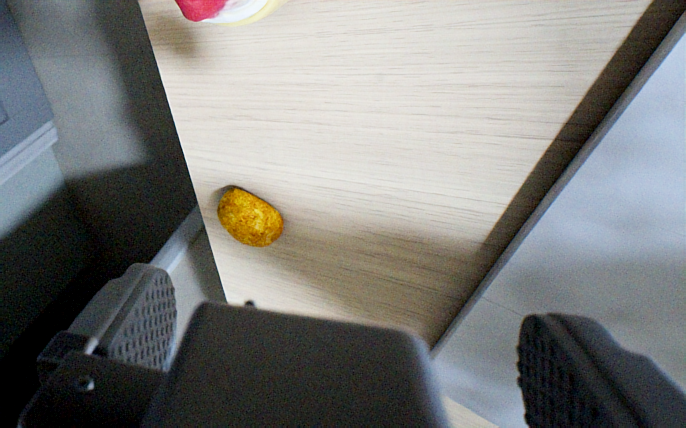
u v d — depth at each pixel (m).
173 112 0.414
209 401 0.056
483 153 0.269
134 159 1.711
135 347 0.126
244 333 0.067
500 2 0.232
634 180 0.223
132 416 0.083
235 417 0.054
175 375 0.061
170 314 0.153
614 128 0.218
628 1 0.205
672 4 0.198
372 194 0.327
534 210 0.265
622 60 0.215
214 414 0.054
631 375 0.086
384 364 0.058
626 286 0.246
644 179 0.220
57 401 0.088
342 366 0.059
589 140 0.232
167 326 0.150
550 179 0.255
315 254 0.388
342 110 0.311
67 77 1.729
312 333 0.066
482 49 0.245
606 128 0.220
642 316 0.249
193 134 0.412
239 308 0.073
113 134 1.718
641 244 0.233
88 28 1.526
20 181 1.947
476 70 0.252
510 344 0.303
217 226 0.451
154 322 0.141
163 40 0.381
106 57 1.539
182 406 0.056
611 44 0.215
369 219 0.339
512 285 0.283
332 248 0.374
